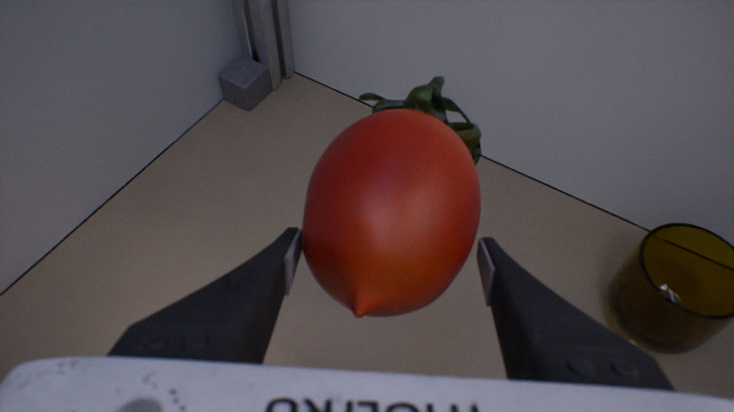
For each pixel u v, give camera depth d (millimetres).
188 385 89
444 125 173
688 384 426
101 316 452
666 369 433
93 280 471
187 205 520
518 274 147
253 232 503
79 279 472
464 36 475
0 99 388
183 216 513
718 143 416
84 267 479
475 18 456
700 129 416
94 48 436
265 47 568
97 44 437
